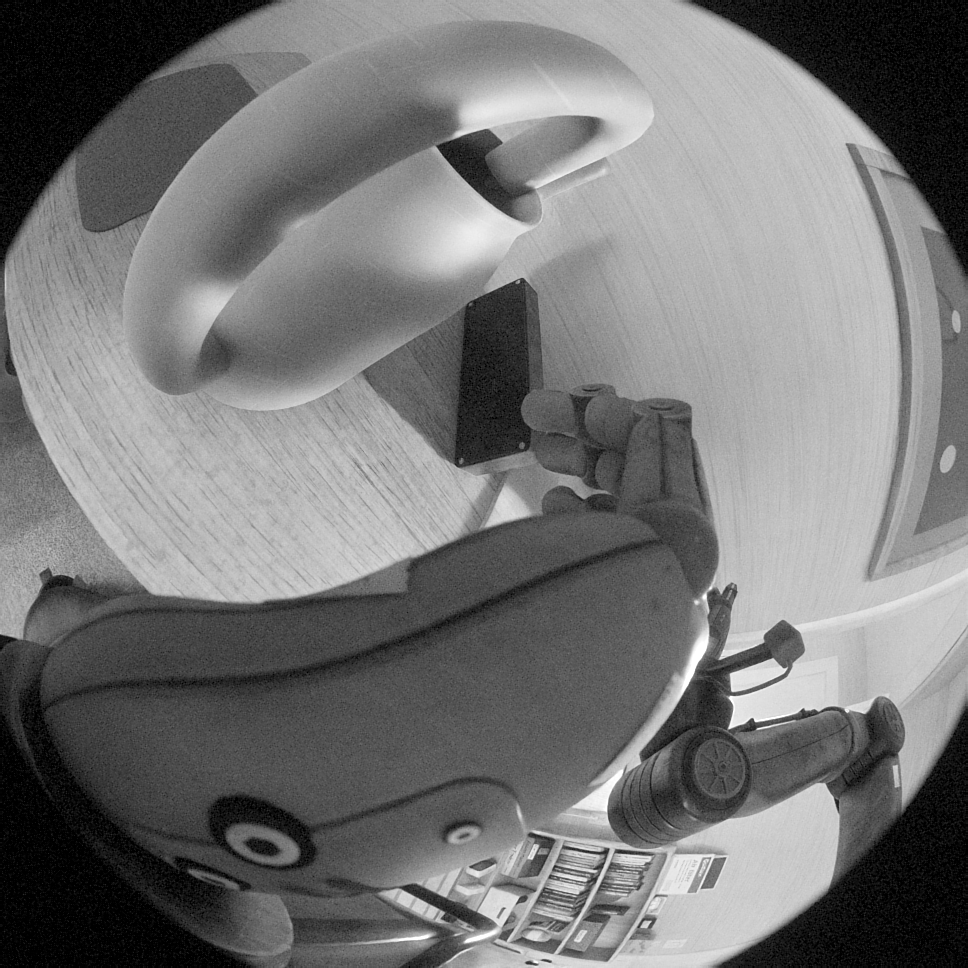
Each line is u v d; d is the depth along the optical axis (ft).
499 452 0.765
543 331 1.181
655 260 0.877
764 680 6.994
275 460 0.504
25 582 0.891
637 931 1.971
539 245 0.976
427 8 0.310
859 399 0.789
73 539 1.400
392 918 0.261
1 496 0.736
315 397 0.534
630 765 5.101
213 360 0.305
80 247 0.182
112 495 0.292
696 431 1.207
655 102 0.496
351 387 0.638
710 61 0.259
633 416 0.229
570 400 0.293
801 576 1.414
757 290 0.787
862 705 2.720
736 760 0.432
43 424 0.195
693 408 1.154
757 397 1.015
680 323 0.980
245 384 0.390
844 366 0.762
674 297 0.932
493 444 0.780
